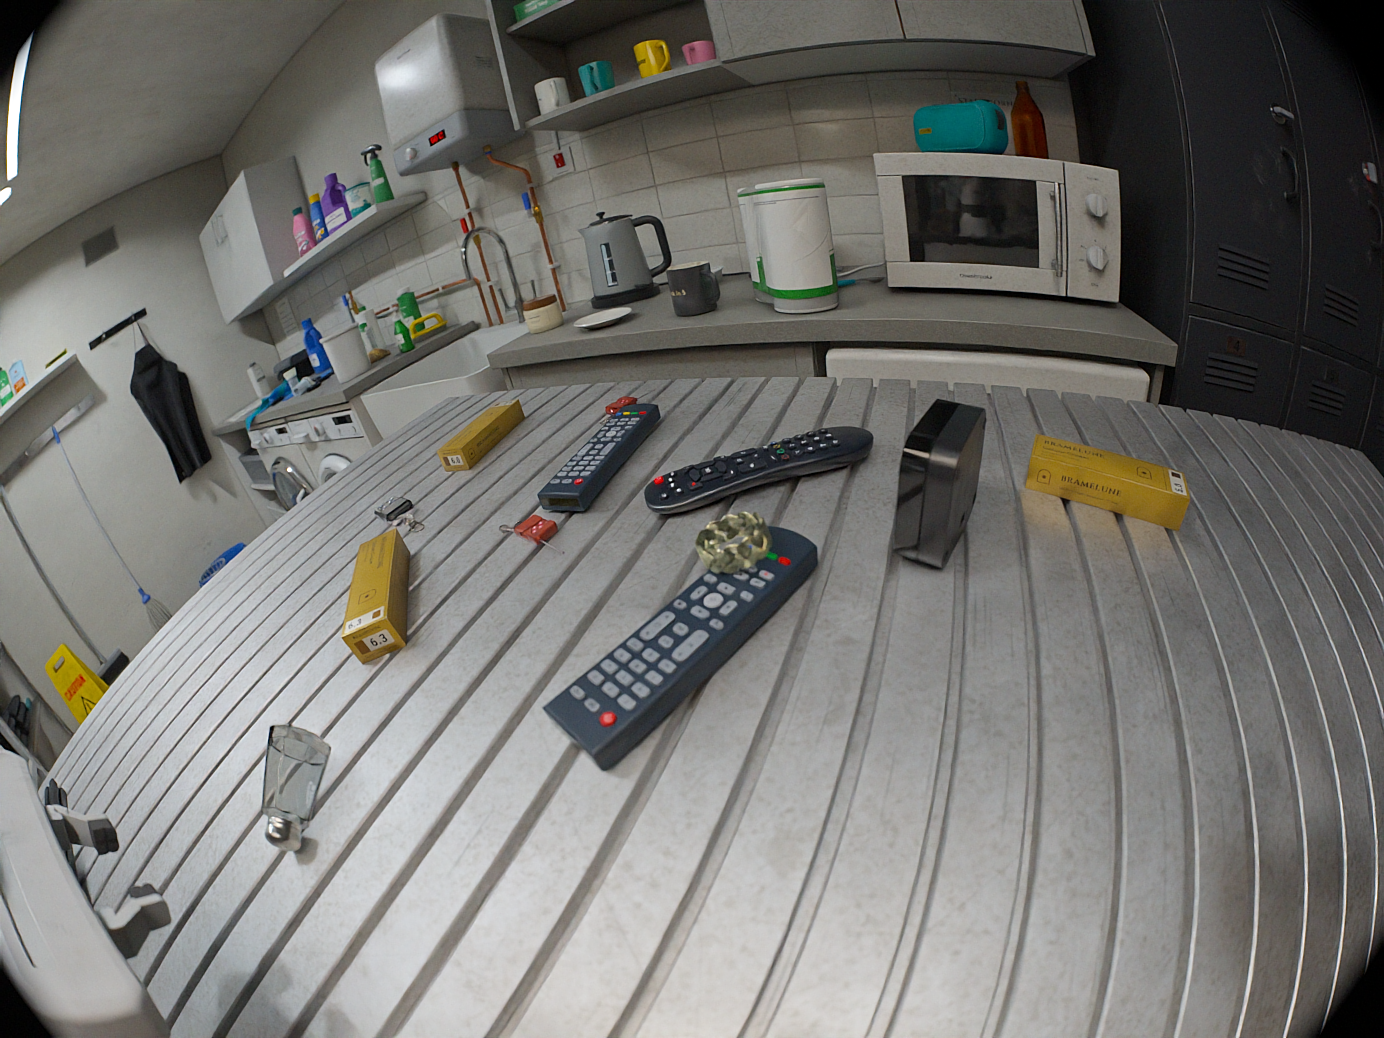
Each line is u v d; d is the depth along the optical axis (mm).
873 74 830
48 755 866
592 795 243
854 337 738
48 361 953
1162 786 156
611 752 249
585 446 545
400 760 275
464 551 467
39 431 976
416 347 1535
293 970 144
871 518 390
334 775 266
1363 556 157
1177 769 158
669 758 256
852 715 255
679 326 850
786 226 698
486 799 247
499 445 676
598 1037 135
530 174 1300
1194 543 271
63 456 1135
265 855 209
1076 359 612
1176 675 200
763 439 537
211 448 2079
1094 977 100
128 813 212
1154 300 618
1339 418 369
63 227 763
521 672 326
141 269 1386
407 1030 129
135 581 1607
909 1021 119
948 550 315
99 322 1224
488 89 1013
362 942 175
